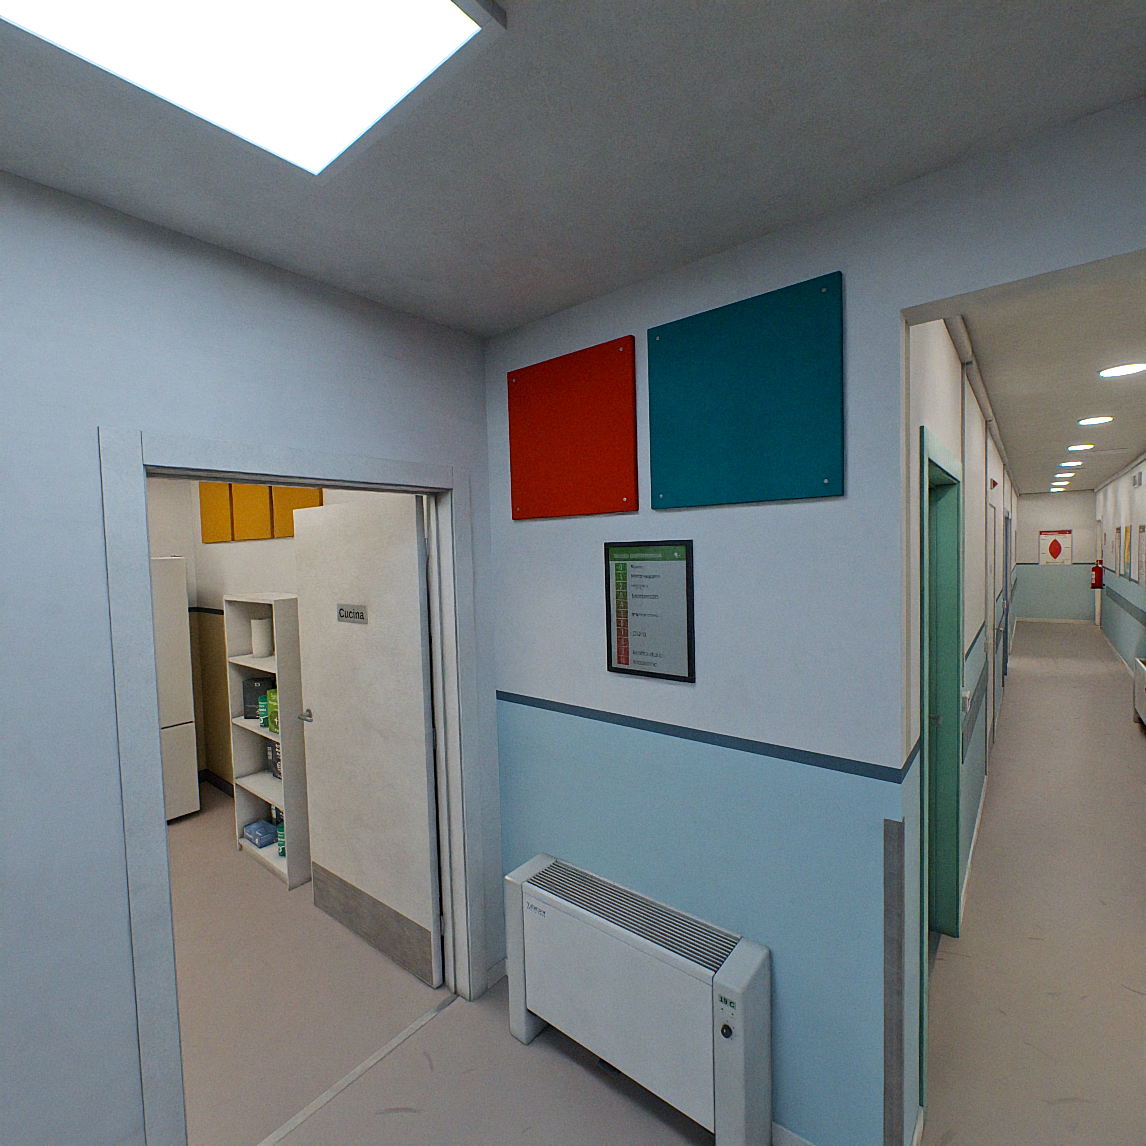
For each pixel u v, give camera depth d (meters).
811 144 1.241
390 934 2.543
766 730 1.676
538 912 2.014
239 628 3.532
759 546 1.661
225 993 2.383
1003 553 6.405
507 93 1.079
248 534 3.854
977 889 2.940
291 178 1.304
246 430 1.639
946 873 2.597
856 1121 1.570
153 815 1.459
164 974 1.479
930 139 1.234
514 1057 2.045
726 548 1.726
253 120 1.093
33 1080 1.292
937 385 1.969
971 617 3.135
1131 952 2.462
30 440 1.284
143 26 0.891
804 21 0.945
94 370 1.371
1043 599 11.820
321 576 2.739
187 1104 1.899
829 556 1.541
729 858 1.772
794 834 1.639
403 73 0.996
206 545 4.419
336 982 2.429
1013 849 3.304
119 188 1.319
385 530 2.409
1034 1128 1.742
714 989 1.585
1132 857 3.182
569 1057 2.039
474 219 1.489
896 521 1.435
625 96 1.094
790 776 1.638
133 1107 1.437
